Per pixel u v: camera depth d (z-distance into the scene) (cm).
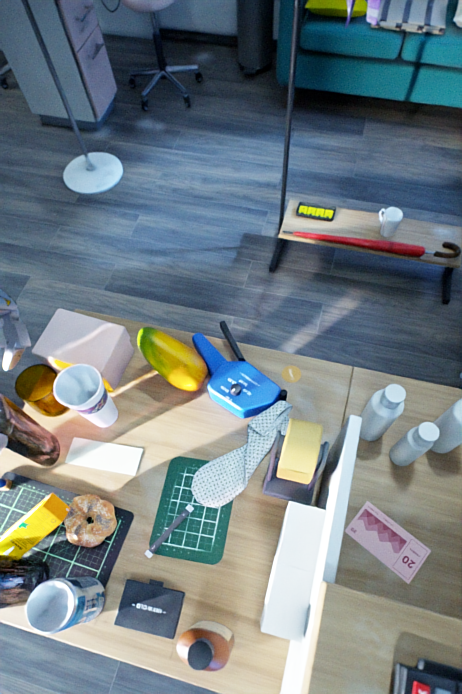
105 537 61.9
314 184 221.4
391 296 190.7
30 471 67.6
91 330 69.0
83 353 67.3
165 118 247.8
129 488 65.9
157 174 228.5
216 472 65.2
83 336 68.6
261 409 67.8
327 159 228.9
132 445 68.8
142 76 265.6
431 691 33.8
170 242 208.3
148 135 242.0
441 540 61.3
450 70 208.1
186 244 207.4
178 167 230.2
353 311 188.1
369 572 59.9
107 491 65.8
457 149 228.7
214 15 263.0
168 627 56.4
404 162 225.9
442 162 224.9
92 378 64.5
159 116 248.7
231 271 199.6
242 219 213.0
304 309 189.4
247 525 63.0
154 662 56.2
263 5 231.5
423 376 173.9
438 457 66.3
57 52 208.8
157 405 71.6
